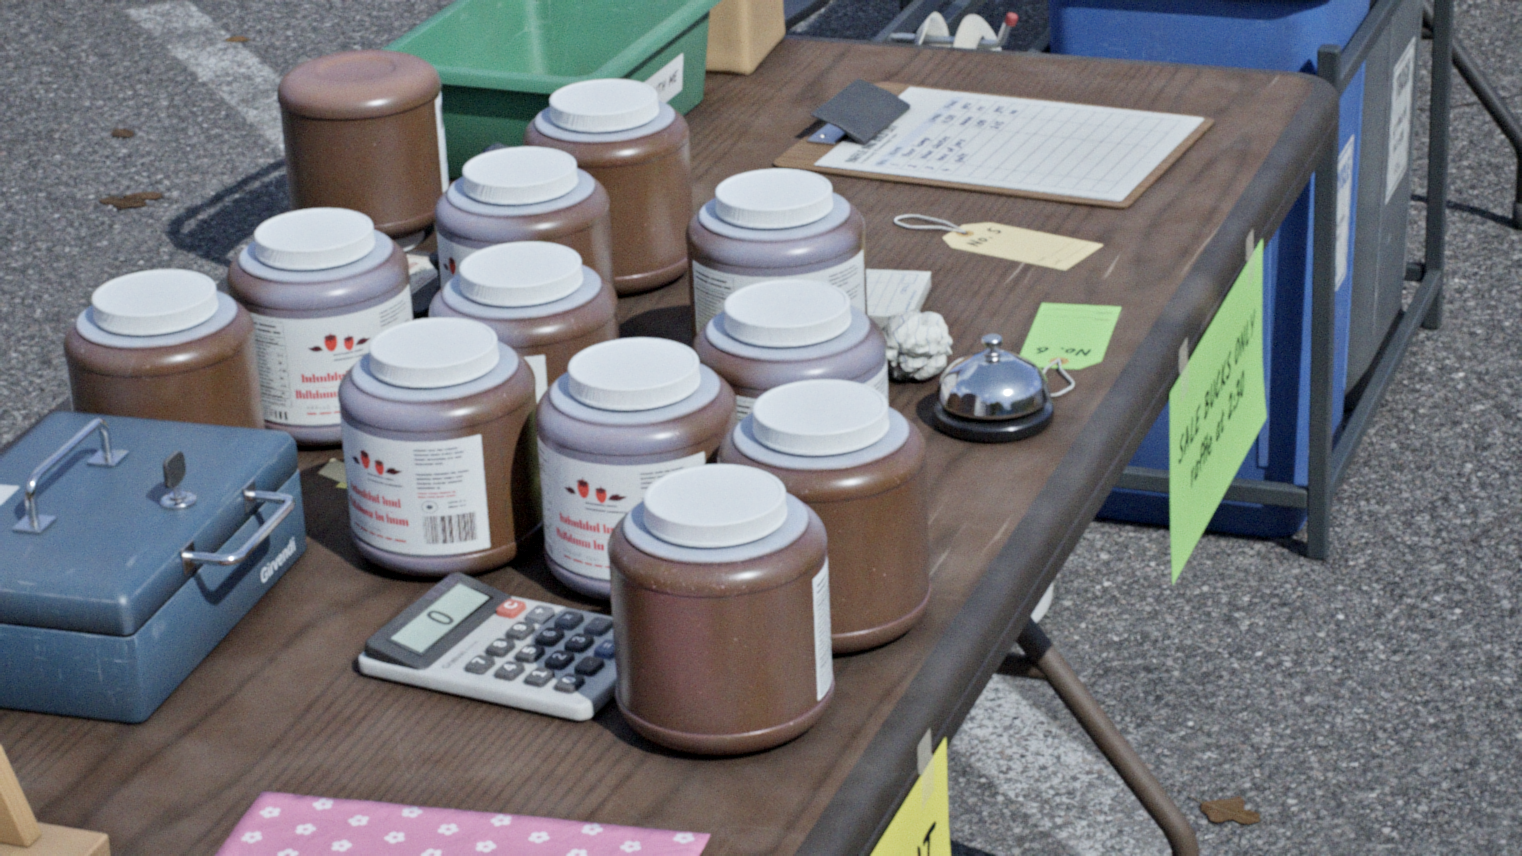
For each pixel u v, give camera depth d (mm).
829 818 2015
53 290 4844
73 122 5488
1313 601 3844
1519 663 3696
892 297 2696
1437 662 3706
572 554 2258
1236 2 3728
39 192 5205
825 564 2077
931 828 2150
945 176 2951
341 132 2781
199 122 5462
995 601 2256
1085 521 2435
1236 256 2800
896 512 2159
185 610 2190
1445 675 3679
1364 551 3949
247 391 2408
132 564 2150
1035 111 3090
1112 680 3701
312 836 2021
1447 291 4626
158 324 2369
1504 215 4865
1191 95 3123
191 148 5353
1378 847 3376
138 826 2041
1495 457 4157
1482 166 5043
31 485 2194
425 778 2077
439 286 2734
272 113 5486
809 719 2085
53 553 2168
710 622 2035
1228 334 2795
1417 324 4347
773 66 3247
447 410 2257
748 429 2194
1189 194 2900
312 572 2332
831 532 2145
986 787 3511
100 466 2282
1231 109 3085
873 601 2171
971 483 2414
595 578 2254
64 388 4531
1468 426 4240
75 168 5294
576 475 2229
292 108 2793
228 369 2385
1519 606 3813
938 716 2144
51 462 2213
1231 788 3488
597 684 2146
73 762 2113
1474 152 5097
